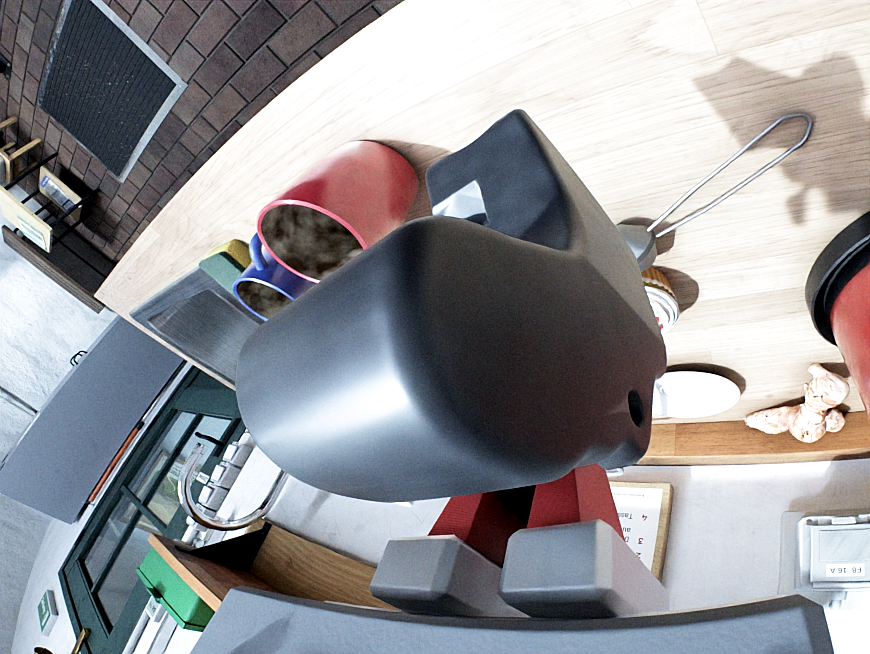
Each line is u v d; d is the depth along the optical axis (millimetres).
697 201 237
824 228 212
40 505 1378
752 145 184
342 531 713
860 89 137
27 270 2263
